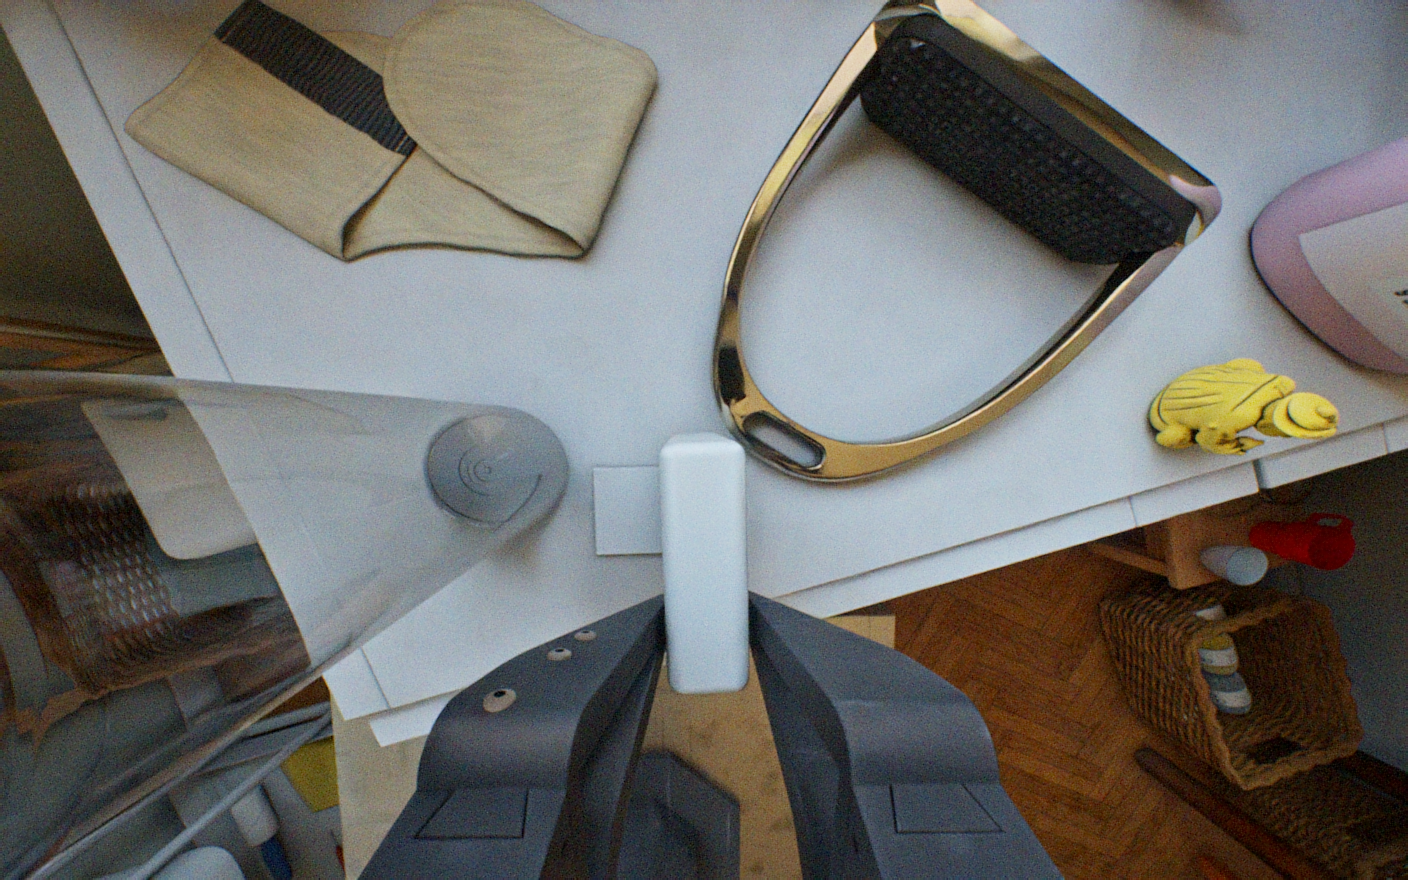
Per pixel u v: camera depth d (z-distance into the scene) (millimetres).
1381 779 893
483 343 173
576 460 179
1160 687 943
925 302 182
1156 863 1106
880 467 173
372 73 159
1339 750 879
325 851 873
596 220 163
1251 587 919
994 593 1014
